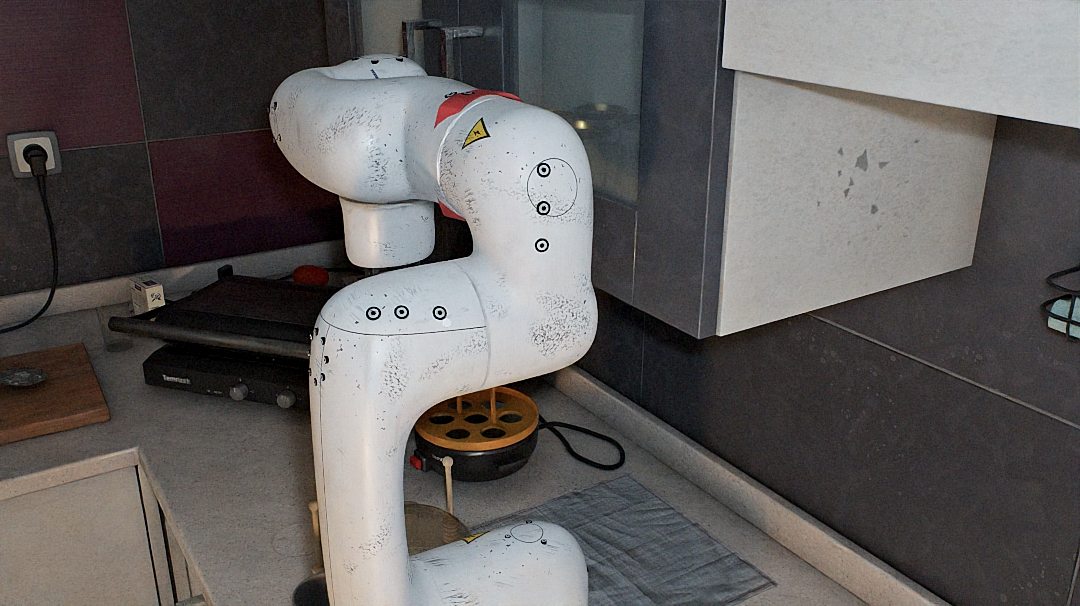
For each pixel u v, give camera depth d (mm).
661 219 722
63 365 1547
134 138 1801
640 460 1316
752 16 605
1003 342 861
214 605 1039
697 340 1227
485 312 542
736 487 1186
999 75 475
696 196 684
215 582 1072
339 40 1195
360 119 610
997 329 864
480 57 906
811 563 1099
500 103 565
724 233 696
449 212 603
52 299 1791
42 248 1773
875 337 983
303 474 1282
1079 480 826
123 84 1762
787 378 1102
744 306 726
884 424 995
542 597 630
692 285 706
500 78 882
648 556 1115
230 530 1164
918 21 507
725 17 626
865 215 771
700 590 1058
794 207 723
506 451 1232
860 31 539
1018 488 877
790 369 1095
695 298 706
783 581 1075
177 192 1872
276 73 1905
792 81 681
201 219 1913
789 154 702
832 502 1080
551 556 642
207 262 1932
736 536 1153
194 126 1852
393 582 562
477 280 549
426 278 542
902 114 757
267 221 1987
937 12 497
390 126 613
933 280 911
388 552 553
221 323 1473
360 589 561
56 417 1384
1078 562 843
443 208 604
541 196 535
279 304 1533
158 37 1770
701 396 1242
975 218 854
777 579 1078
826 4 555
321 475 555
